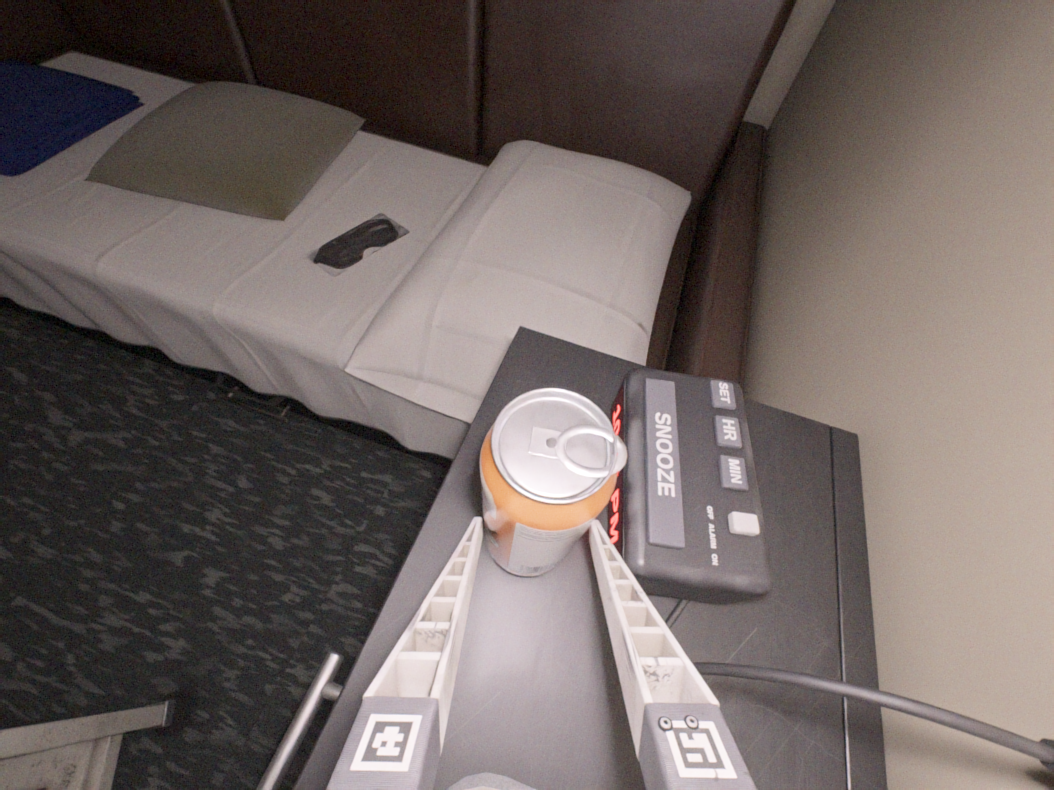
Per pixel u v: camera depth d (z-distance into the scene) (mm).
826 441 312
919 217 335
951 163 320
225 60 1127
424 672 118
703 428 243
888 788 211
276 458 1097
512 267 679
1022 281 231
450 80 989
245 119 851
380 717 99
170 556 958
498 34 893
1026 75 277
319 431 1146
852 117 526
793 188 654
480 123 1062
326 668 283
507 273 673
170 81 1131
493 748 205
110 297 842
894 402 295
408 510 1056
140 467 1056
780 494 287
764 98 920
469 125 1053
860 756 215
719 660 232
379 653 221
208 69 1162
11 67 1021
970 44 345
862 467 304
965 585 207
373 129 1101
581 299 666
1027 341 218
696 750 94
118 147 819
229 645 881
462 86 990
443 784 196
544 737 208
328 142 930
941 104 356
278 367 871
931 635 215
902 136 399
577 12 826
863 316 364
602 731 212
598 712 215
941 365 266
